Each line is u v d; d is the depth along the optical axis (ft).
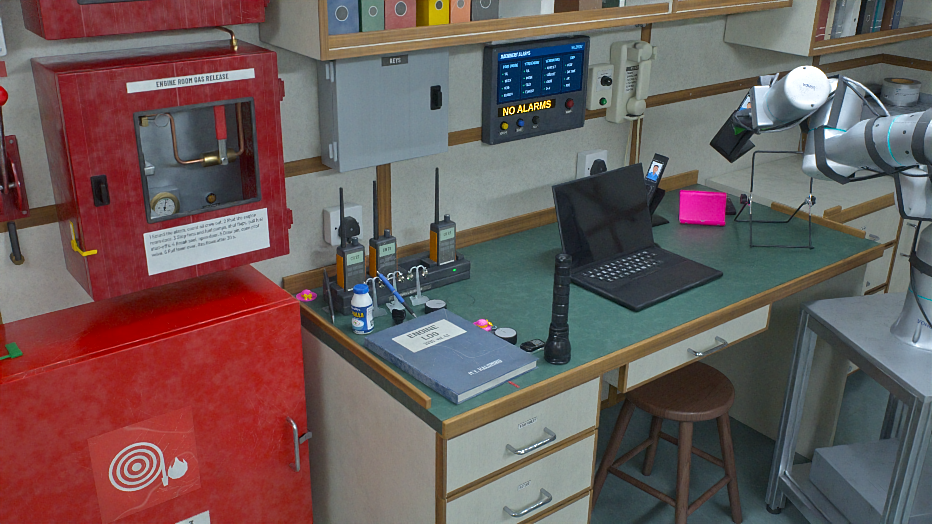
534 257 7.744
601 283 7.144
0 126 5.114
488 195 7.984
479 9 6.340
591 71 8.104
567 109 8.065
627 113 8.499
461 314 6.718
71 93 5.002
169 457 5.912
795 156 10.708
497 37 6.361
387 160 6.835
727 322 7.012
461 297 6.988
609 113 8.508
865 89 6.209
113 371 5.477
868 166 6.169
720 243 8.112
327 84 6.460
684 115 9.289
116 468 5.701
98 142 5.178
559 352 6.012
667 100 9.034
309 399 6.940
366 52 5.754
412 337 6.218
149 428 5.752
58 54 5.462
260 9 5.649
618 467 9.104
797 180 9.852
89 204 5.261
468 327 6.369
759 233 8.358
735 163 10.112
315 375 6.744
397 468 6.015
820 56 10.455
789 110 6.480
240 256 5.978
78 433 5.468
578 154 8.479
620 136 8.794
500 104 7.568
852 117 6.401
